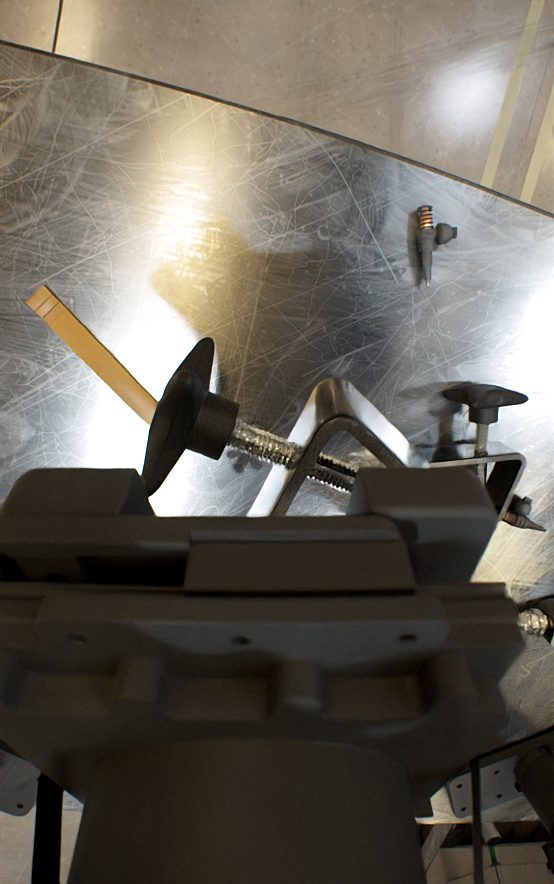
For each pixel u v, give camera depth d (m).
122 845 0.056
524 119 0.988
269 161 0.263
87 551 0.062
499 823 1.329
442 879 1.276
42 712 0.058
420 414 0.323
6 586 0.063
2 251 0.259
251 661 0.058
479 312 0.306
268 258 0.280
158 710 0.056
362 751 0.066
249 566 0.060
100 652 0.057
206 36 0.870
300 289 0.288
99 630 0.053
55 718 0.059
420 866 0.063
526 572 0.377
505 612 0.060
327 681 0.062
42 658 0.059
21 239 0.259
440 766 0.074
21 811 0.374
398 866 0.058
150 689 0.055
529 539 0.367
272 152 0.262
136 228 0.265
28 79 0.234
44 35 0.833
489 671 0.062
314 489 0.329
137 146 0.252
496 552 0.366
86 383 0.288
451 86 0.951
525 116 0.986
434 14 0.903
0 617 0.059
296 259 0.282
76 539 0.061
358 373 0.309
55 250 0.263
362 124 0.955
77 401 0.291
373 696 0.060
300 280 0.286
